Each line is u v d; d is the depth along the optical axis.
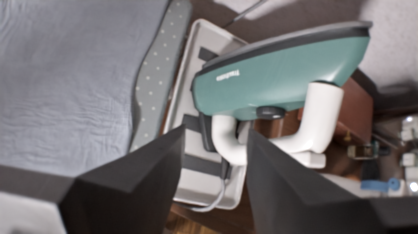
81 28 0.342
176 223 1.299
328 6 0.445
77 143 0.325
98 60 0.351
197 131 0.427
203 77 0.399
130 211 0.056
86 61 0.342
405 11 0.385
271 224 0.073
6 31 0.290
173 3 0.420
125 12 0.377
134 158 0.072
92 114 0.340
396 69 0.564
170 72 0.404
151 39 0.393
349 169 0.637
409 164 0.782
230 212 0.588
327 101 0.252
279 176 0.069
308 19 0.498
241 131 0.473
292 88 0.284
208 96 0.389
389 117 0.611
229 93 0.353
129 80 0.370
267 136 0.566
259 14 0.524
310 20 0.499
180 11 0.425
